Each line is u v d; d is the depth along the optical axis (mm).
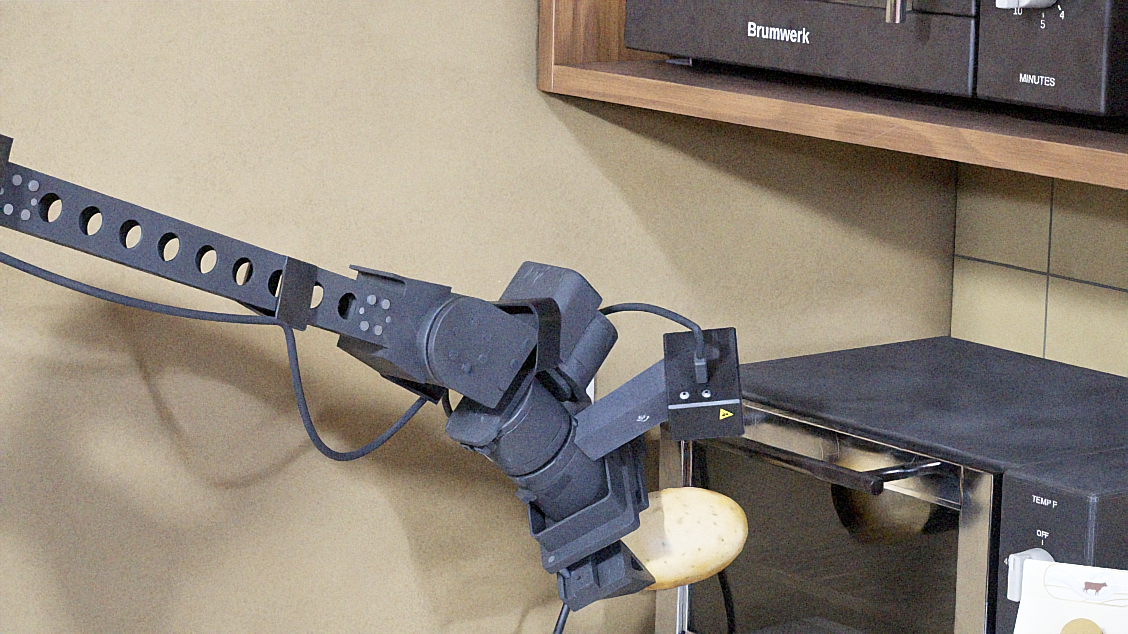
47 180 1482
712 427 1722
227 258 1571
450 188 1969
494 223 1996
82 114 1797
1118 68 1579
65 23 1780
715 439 1868
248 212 1879
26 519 1821
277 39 1870
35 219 1480
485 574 2041
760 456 1832
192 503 1890
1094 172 1555
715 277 2121
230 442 1899
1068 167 1571
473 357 1688
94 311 1825
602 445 1764
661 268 2089
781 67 1807
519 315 1748
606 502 1760
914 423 1842
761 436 1897
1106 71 1575
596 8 1990
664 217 2083
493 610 2050
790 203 2152
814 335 2187
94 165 1808
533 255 2020
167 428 1870
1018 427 1836
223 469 1900
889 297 2227
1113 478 1702
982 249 2230
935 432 1817
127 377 1846
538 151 2008
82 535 1846
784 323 2168
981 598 1743
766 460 1828
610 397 1762
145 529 1872
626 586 1795
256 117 1871
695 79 1889
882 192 2204
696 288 2112
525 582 2063
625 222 2063
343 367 1942
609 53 2003
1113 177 1543
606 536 1764
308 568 1952
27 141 1778
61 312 1811
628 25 1938
